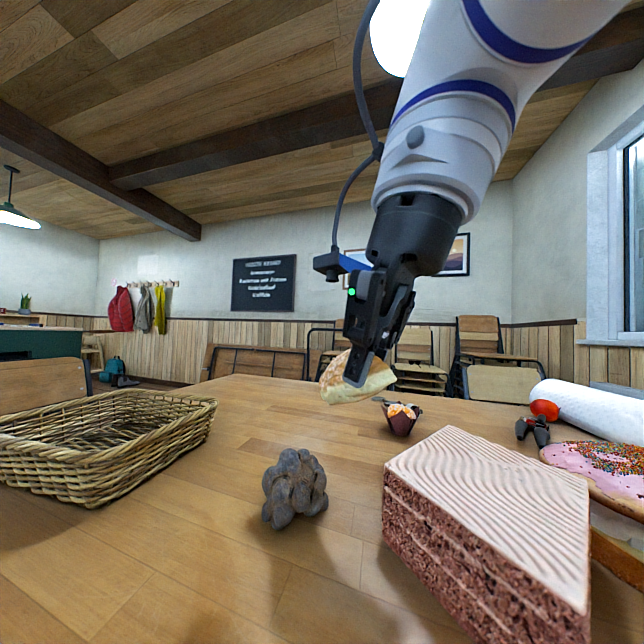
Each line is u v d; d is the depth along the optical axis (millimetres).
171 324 3073
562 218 1378
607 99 1123
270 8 955
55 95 1356
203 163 1686
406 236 151
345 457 330
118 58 1156
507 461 216
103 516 212
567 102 1284
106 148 1749
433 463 209
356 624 140
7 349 1401
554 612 107
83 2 959
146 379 3169
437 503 160
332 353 1768
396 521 188
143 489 249
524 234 1737
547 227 1500
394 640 134
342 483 272
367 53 1096
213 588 157
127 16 997
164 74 1221
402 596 156
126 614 141
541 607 112
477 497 167
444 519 155
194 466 294
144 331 3075
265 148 1525
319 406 554
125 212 2729
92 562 171
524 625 116
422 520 167
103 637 130
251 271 2680
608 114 1115
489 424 479
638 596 162
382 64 817
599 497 190
